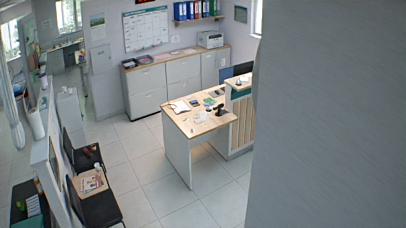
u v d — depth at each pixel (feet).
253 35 15.297
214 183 11.085
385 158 0.944
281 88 1.538
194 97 12.253
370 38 0.907
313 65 1.270
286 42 1.407
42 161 5.121
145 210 9.769
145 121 15.469
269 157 1.792
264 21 1.522
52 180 5.485
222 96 12.295
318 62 1.234
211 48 16.907
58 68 23.166
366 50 0.945
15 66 19.261
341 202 1.250
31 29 17.612
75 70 24.195
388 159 0.927
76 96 10.169
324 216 1.391
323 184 1.366
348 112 1.122
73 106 10.226
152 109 15.782
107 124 15.221
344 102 1.134
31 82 15.682
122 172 11.633
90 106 17.284
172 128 10.887
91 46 13.628
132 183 11.044
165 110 11.261
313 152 1.402
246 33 15.897
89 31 13.226
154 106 15.791
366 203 1.080
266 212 1.960
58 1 22.222
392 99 0.863
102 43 13.978
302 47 1.308
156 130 14.637
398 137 0.858
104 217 7.302
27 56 15.027
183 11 15.278
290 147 1.576
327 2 1.075
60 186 6.235
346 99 1.119
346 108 1.130
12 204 7.136
